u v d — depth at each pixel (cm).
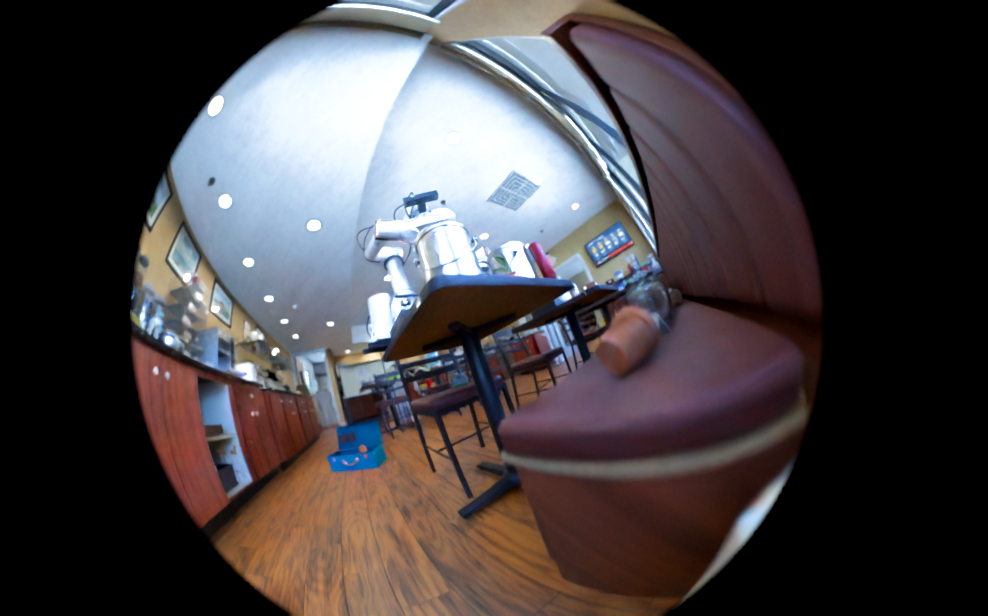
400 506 61.5
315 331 315.8
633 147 28.6
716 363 8.7
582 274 692.7
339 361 520.1
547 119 130.5
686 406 8.7
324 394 473.6
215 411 41.4
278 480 69.6
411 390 558.8
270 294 163.9
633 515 9.6
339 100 45.0
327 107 45.0
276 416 115.9
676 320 34.3
